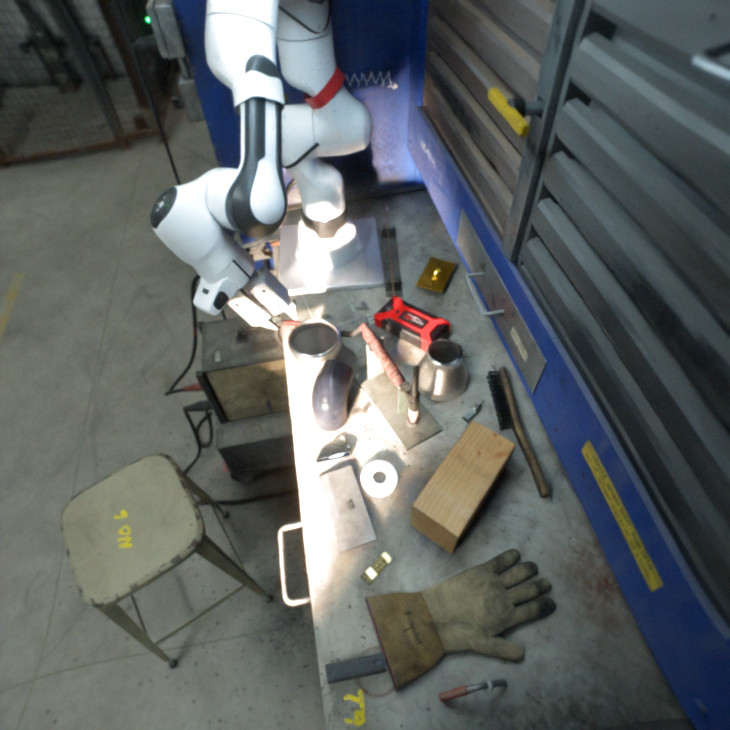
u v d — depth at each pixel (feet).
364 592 2.633
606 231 1.916
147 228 9.921
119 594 3.629
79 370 7.649
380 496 2.957
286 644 5.130
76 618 5.372
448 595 2.537
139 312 8.392
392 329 3.698
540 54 2.160
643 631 2.018
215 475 6.394
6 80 14.925
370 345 3.191
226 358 4.856
